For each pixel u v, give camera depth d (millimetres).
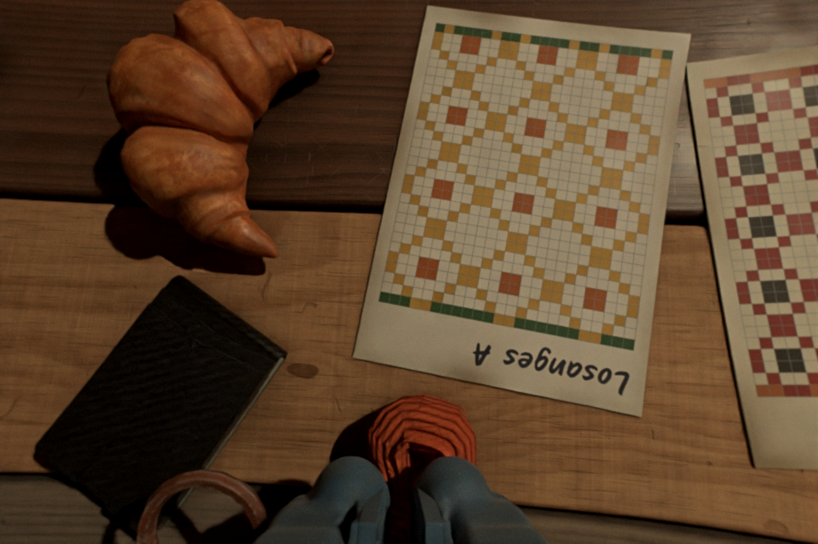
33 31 226
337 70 212
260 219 203
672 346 182
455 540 113
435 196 198
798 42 199
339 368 190
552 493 177
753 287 183
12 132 218
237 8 221
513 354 185
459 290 191
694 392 179
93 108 218
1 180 215
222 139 179
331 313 194
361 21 216
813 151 190
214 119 169
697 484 174
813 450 173
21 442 195
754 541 174
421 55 209
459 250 193
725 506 172
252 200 207
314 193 203
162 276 202
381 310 192
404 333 190
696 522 173
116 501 175
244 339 185
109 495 177
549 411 182
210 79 166
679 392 180
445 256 194
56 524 188
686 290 186
